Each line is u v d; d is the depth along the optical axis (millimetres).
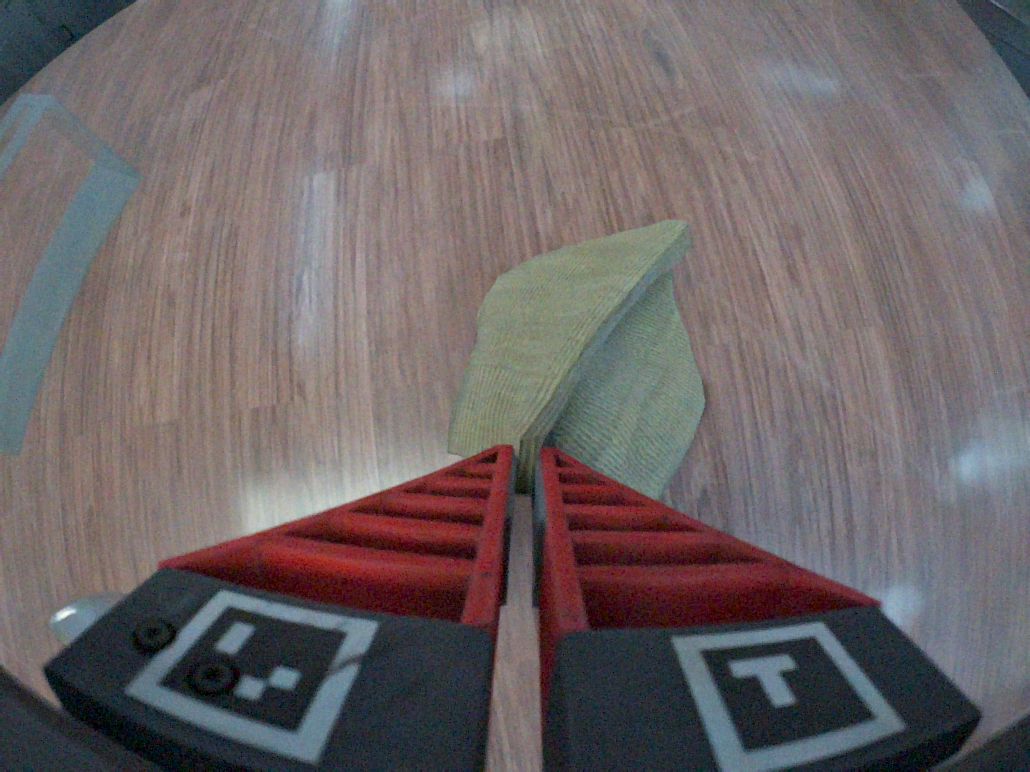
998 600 153
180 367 196
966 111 208
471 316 193
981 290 184
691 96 209
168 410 193
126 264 210
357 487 183
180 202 214
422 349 191
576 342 116
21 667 169
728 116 206
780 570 55
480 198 202
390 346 192
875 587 164
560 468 101
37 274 217
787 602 54
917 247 190
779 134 204
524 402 119
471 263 197
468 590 56
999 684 142
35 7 644
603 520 77
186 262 206
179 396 194
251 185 212
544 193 201
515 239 198
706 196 198
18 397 202
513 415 124
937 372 178
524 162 205
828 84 211
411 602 56
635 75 213
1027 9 271
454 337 191
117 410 195
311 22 236
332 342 194
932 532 165
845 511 171
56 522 186
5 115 278
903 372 179
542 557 76
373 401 189
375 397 189
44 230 224
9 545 185
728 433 180
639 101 209
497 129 209
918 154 201
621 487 89
